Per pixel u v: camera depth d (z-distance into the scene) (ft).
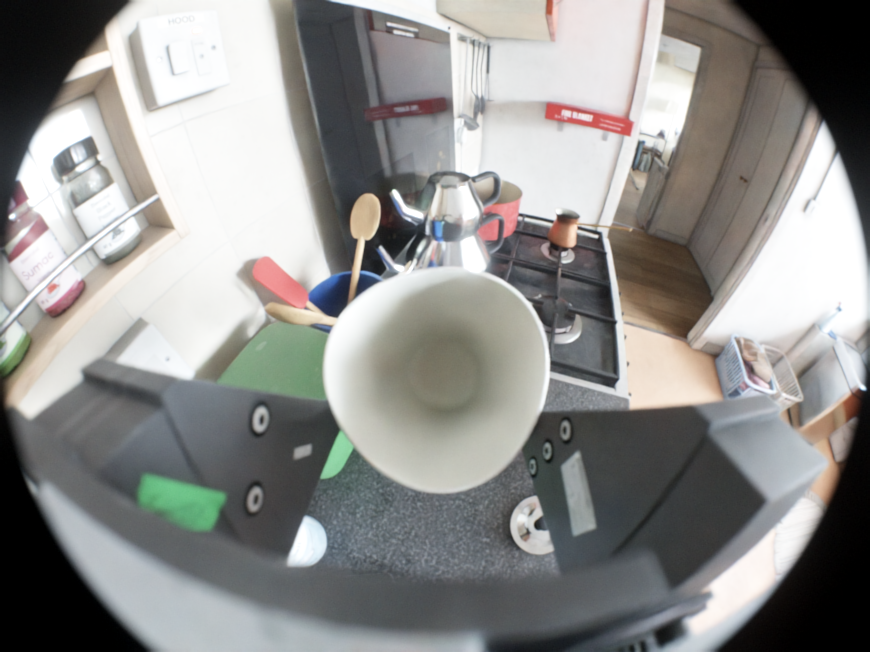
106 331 0.599
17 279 0.294
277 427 0.205
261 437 0.180
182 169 0.723
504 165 4.514
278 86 0.942
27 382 0.264
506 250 2.564
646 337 5.520
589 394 1.482
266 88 0.895
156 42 0.380
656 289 6.663
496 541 1.006
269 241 1.225
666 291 6.609
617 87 2.954
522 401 0.362
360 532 1.039
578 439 0.223
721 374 4.543
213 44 0.538
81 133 0.359
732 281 4.015
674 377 4.755
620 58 2.646
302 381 0.921
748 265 3.584
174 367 0.792
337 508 1.108
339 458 1.170
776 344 4.039
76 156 0.316
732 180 5.649
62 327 0.353
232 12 0.580
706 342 4.984
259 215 1.123
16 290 0.295
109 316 0.604
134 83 0.436
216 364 1.085
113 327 0.623
